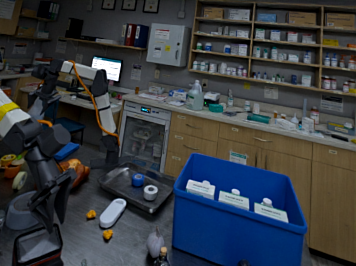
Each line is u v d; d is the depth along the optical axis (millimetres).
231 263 640
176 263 639
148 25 3242
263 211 706
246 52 2622
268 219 627
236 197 758
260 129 1993
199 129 2170
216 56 2847
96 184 938
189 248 673
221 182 920
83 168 937
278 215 696
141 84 3105
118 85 3213
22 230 681
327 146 1828
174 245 685
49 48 3751
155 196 890
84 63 3470
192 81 2891
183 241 680
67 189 615
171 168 2182
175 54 2740
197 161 959
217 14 2750
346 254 1668
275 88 2572
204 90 2822
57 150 625
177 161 2177
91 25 3563
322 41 2321
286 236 616
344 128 2078
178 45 2750
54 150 620
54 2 3723
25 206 764
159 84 2997
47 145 615
